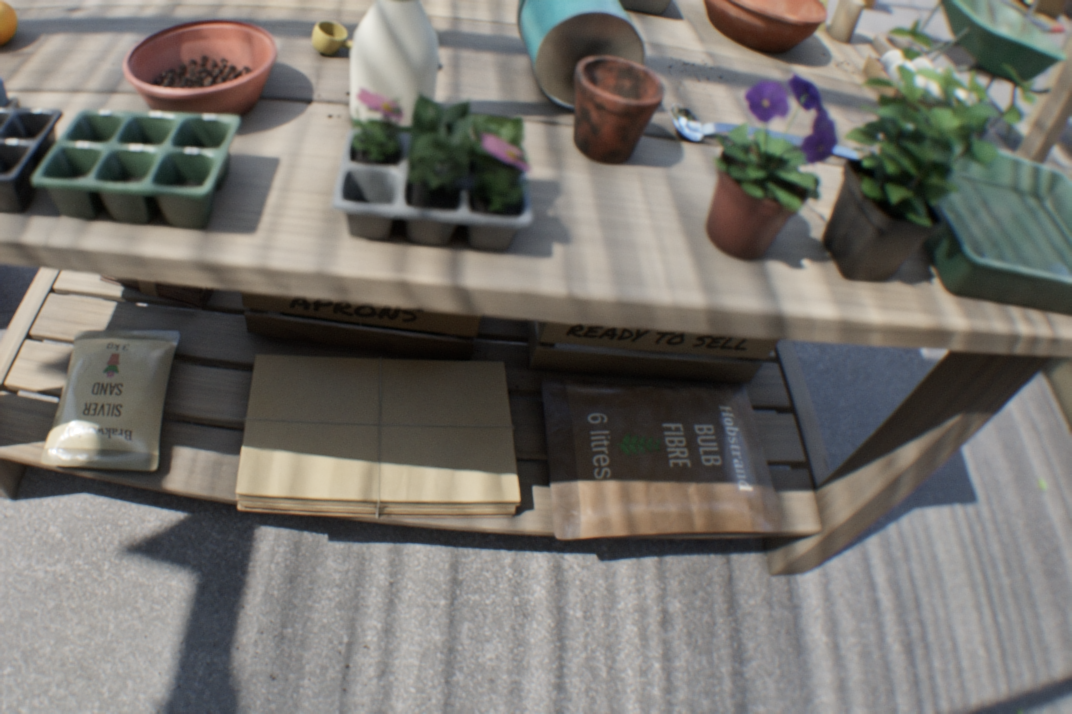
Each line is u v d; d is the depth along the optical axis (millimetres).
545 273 540
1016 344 494
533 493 1006
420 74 623
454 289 538
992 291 497
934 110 416
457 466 979
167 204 550
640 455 982
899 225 465
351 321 1206
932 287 527
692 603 1036
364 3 896
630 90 644
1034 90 1907
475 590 1082
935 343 510
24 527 1137
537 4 694
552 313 543
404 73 620
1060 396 1241
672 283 532
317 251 555
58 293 1370
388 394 1070
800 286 530
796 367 1187
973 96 738
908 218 487
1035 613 869
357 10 882
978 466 1156
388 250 557
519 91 738
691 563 1091
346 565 1118
